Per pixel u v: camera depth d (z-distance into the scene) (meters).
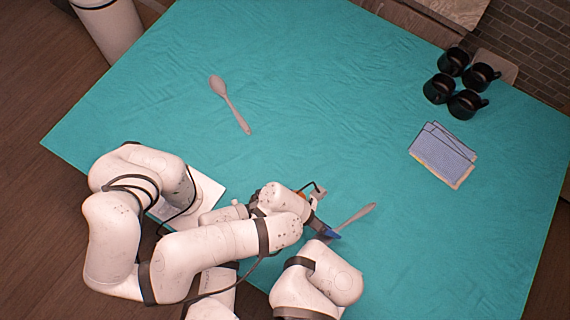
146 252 1.886
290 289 0.729
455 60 1.424
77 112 1.242
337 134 1.279
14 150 2.033
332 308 0.738
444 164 1.250
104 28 1.875
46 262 1.832
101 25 1.852
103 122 1.235
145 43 1.363
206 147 1.228
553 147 1.323
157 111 1.264
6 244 1.849
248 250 0.715
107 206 0.588
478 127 1.330
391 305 1.086
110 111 1.252
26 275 1.803
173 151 1.215
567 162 1.304
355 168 1.238
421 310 1.086
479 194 1.235
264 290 1.077
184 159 1.207
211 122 1.263
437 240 1.167
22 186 1.963
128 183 0.716
